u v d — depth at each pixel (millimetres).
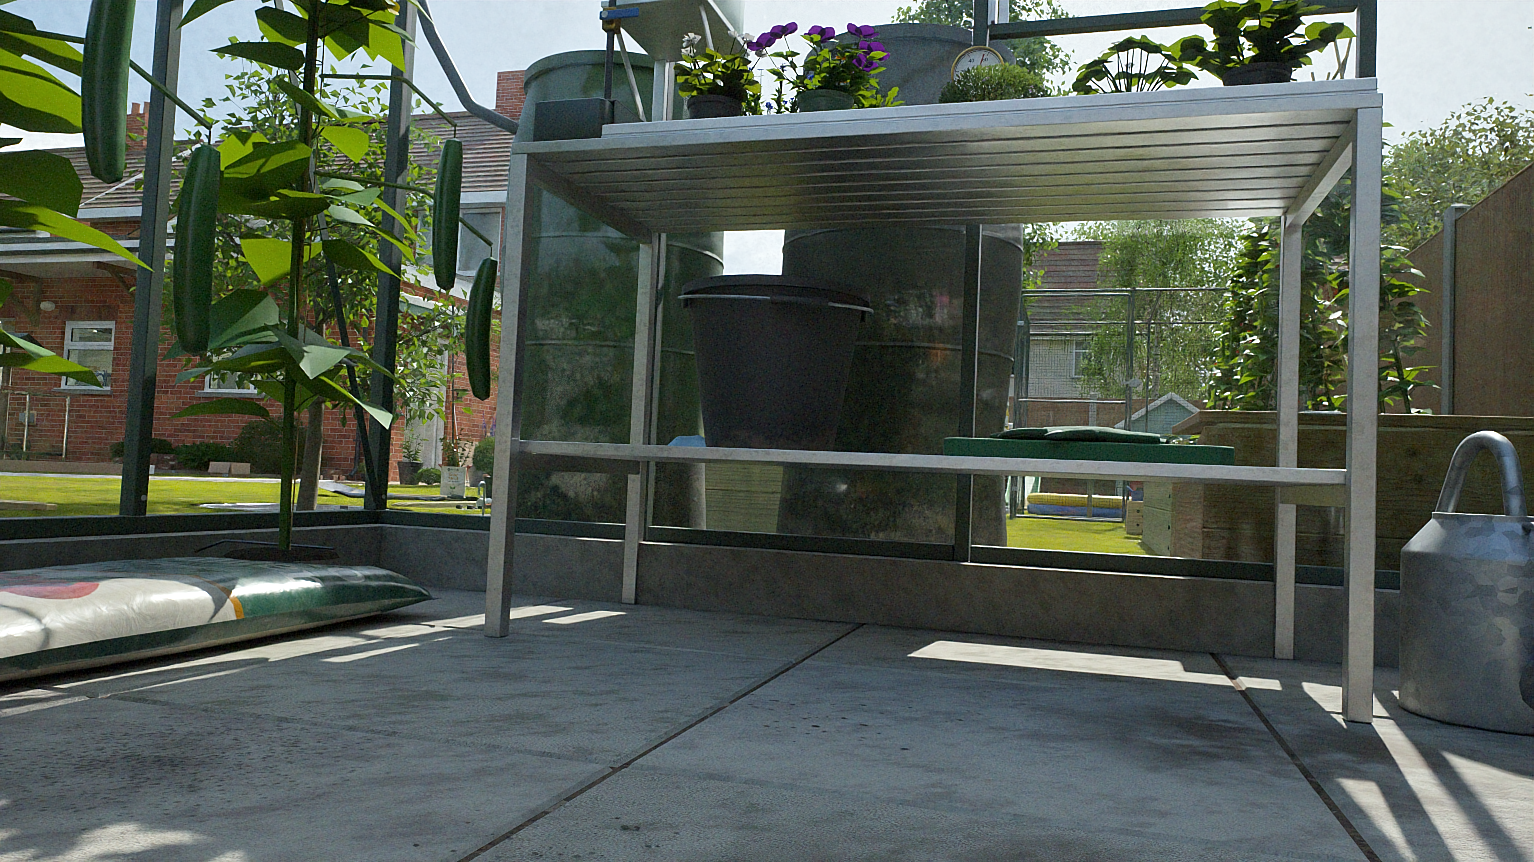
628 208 1914
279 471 12573
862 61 1695
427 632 1595
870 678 1383
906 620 1894
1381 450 1884
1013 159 1531
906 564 1900
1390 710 1319
